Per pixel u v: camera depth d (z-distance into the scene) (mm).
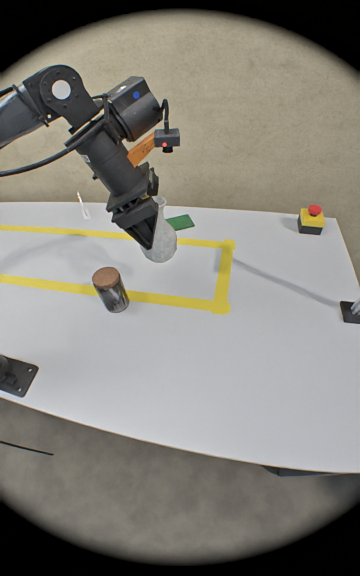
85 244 804
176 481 932
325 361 496
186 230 816
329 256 695
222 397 467
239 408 451
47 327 599
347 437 397
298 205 902
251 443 410
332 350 510
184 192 950
